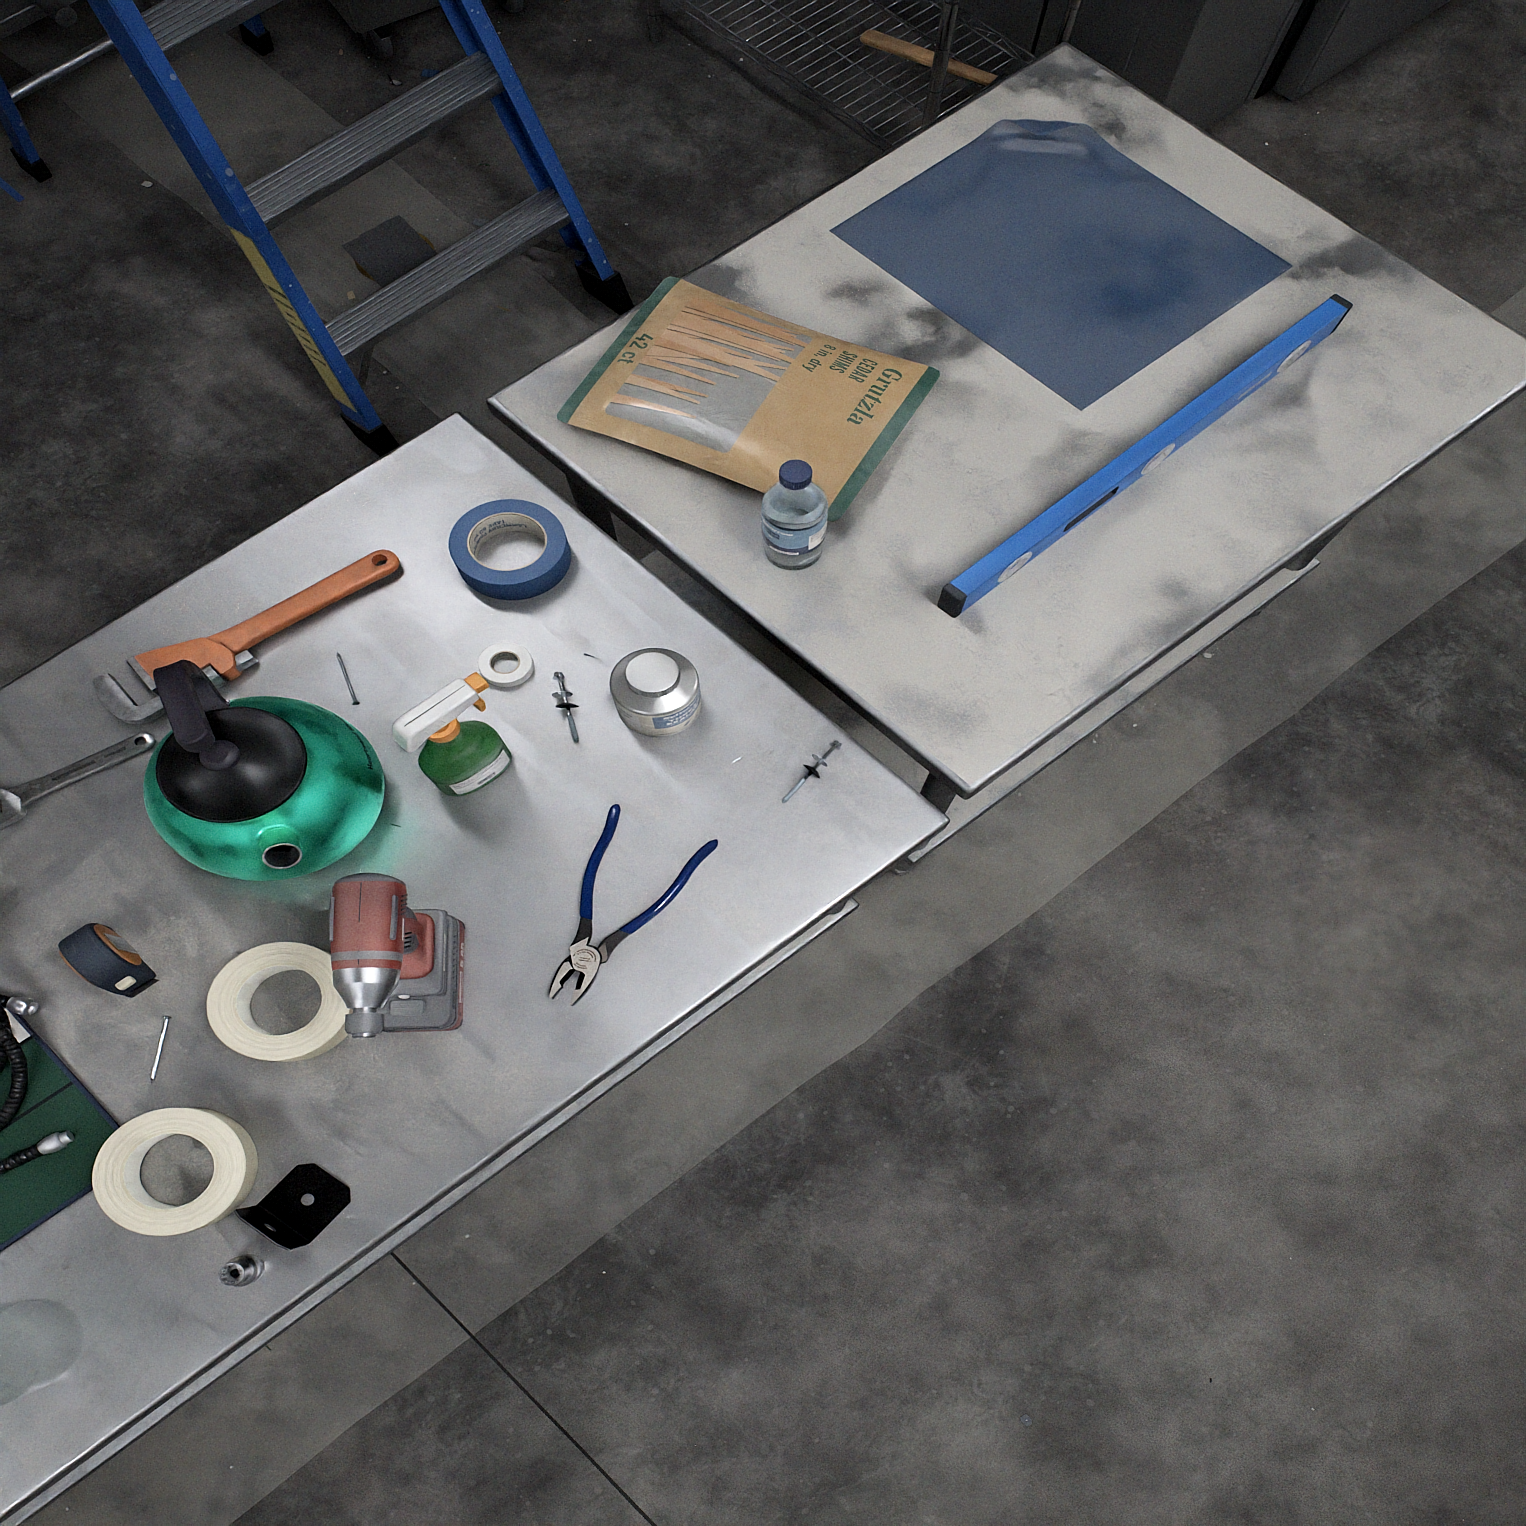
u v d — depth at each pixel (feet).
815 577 5.148
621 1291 7.030
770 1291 7.029
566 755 4.840
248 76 9.577
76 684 4.929
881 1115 7.309
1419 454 5.269
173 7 6.202
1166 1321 6.980
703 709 4.895
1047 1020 7.469
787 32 9.698
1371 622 8.225
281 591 5.046
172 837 4.380
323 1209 4.344
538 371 5.466
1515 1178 7.201
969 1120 7.300
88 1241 4.322
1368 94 9.511
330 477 8.555
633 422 5.216
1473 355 5.408
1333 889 7.701
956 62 8.650
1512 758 7.948
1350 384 5.375
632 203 9.224
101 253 9.100
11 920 4.653
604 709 4.895
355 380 8.007
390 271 9.047
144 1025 4.538
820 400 5.187
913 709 4.969
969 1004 7.497
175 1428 6.828
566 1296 7.022
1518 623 8.223
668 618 5.009
